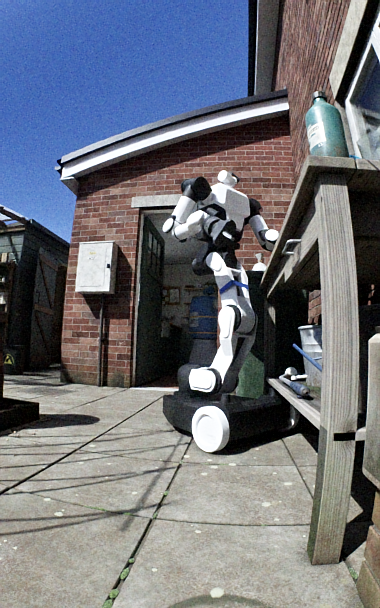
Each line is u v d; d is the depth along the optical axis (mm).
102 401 2419
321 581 442
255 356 2018
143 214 3741
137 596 419
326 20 1593
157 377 4239
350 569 462
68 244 5854
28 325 4806
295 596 410
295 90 2885
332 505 512
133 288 3437
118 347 3370
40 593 383
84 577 452
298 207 783
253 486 930
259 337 2027
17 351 3674
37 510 678
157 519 723
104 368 3359
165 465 1122
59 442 1284
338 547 495
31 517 637
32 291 4910
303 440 1439
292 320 2014
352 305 560
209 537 633
